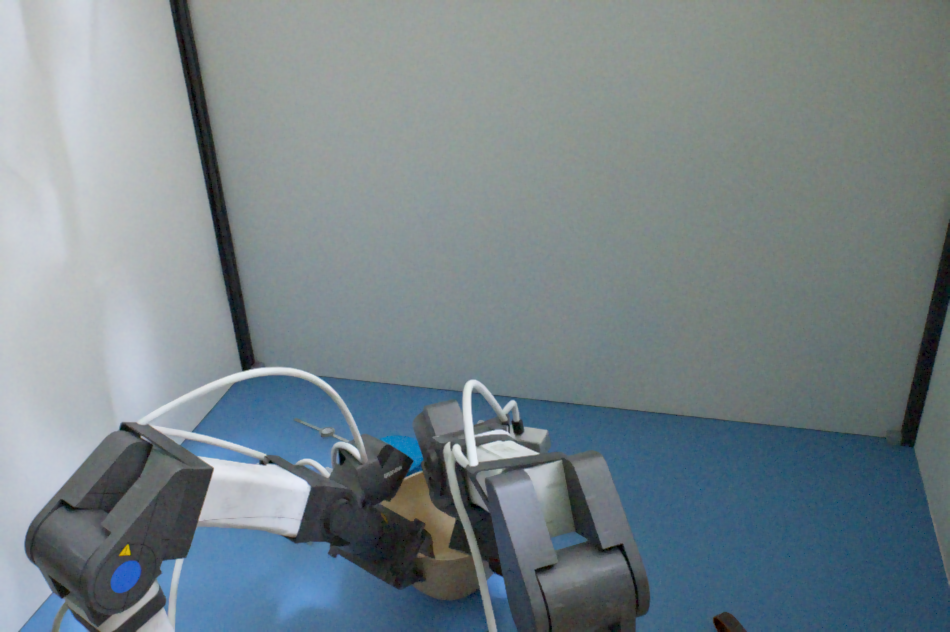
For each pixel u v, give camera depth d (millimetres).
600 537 660
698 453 1467
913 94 1223
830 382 1460
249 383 1700
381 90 1406
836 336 1419
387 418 1585
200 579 1266
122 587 703
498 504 659
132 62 1326
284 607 1215
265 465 923
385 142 1447
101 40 1255
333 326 1649
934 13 1170
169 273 1465
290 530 872
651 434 1515
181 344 1517
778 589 1209
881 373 1431
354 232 1542
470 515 946
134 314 1383
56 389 1228
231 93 1472
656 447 1484
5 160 1104
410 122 1420
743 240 1380
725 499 1368
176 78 1437
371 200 1504
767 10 1217
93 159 1261
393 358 1651
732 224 1373
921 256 1326
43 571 724
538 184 1418
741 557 1262
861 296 1378
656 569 1249
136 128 1348
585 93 1331
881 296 1370
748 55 1250
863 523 1312
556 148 1382
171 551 735
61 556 699
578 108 1344
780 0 1207
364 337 1644
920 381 1400
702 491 1386
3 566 1160
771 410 1511
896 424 1467
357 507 933
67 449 1260
